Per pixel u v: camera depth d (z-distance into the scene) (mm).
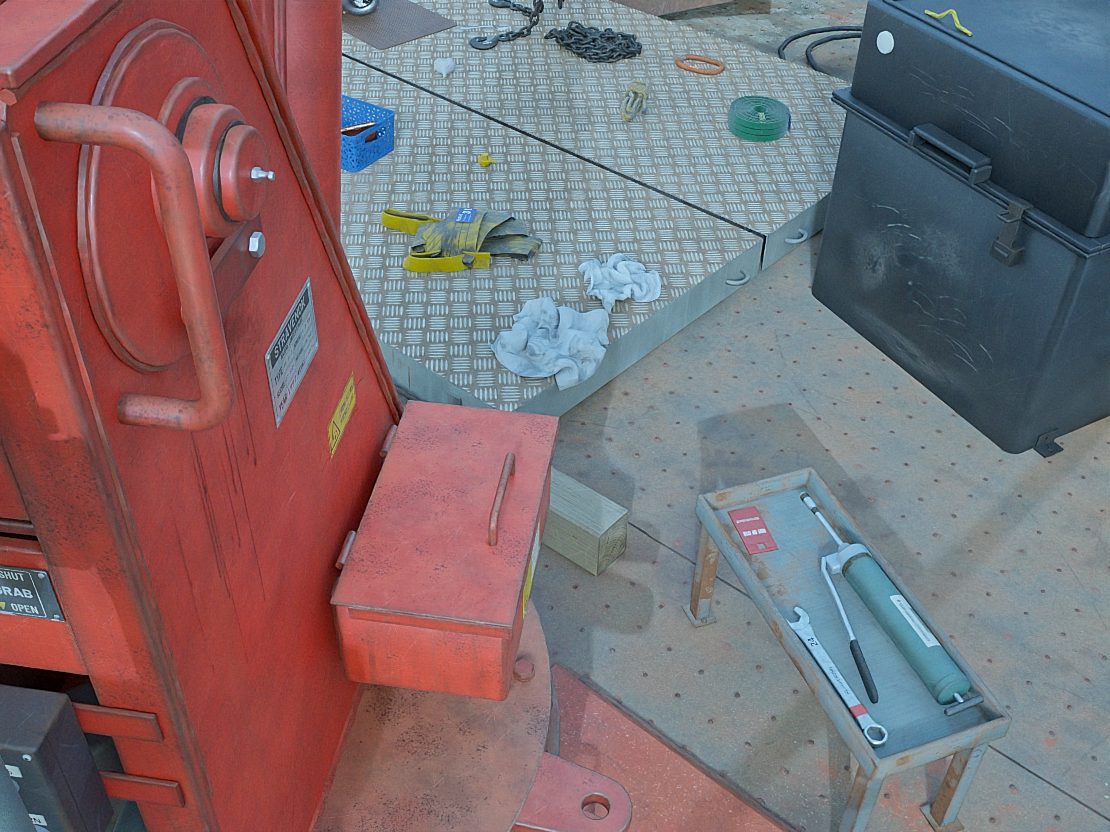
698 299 3023
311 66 1537
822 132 3632
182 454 903
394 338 2778
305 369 1173
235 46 917
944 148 2521
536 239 3083
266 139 1003
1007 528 2520
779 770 2056
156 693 917
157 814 1037
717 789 2004
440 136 3563
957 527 2519
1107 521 2543
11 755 890
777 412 2802
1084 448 2723
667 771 2028
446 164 3430
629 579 2388
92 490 777
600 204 3272
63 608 871
